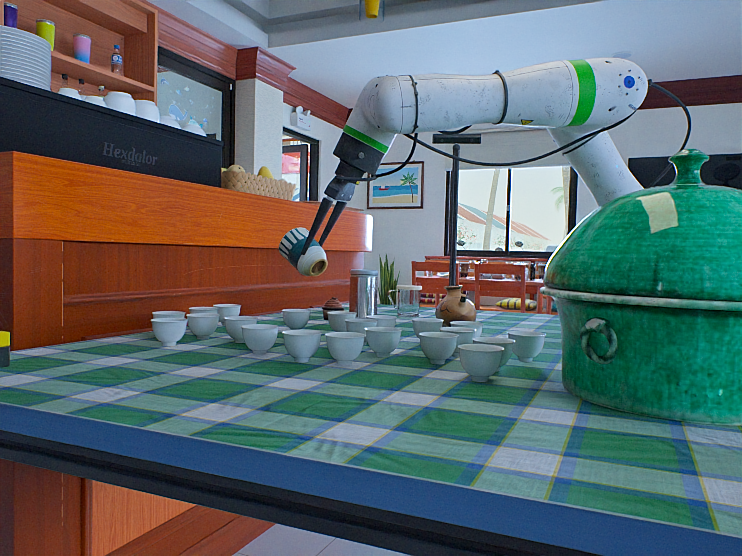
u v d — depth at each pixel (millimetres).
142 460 636
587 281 745
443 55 5078
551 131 1357
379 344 1078
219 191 1685
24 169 1149
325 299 2368
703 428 676
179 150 1712
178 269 1601
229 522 1852
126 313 1443
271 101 5319
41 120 1316
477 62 5238
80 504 1344
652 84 1165
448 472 518
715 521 433
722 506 460
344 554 1871
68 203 1241
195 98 5329
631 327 723
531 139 6231
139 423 641
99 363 971
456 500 488
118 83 3776
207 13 4306
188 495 612
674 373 701
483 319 1819
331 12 4838
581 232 808
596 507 452
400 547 520
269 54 5121
